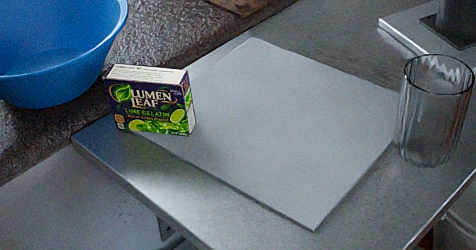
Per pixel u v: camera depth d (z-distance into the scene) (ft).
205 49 2.573
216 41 2.609
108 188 2.482
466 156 2.015
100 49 2.139
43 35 2.554
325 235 1.796
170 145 2.110
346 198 1.903
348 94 2.277
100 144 2.155
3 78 1.971
